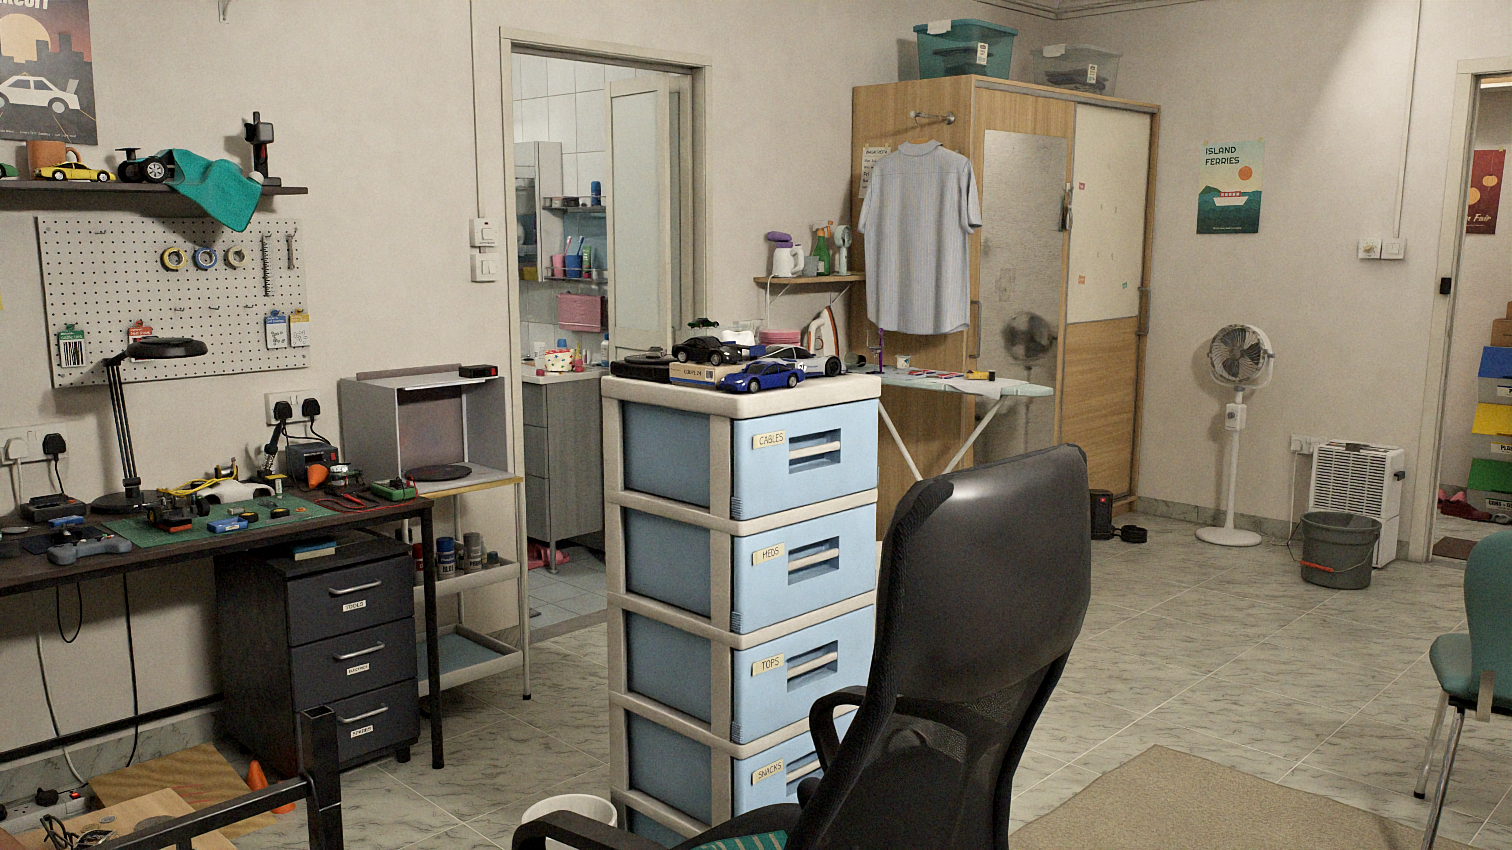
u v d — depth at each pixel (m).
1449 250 4.850
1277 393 5.422
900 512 1.154
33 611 2.945
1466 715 3.491
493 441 3.531
